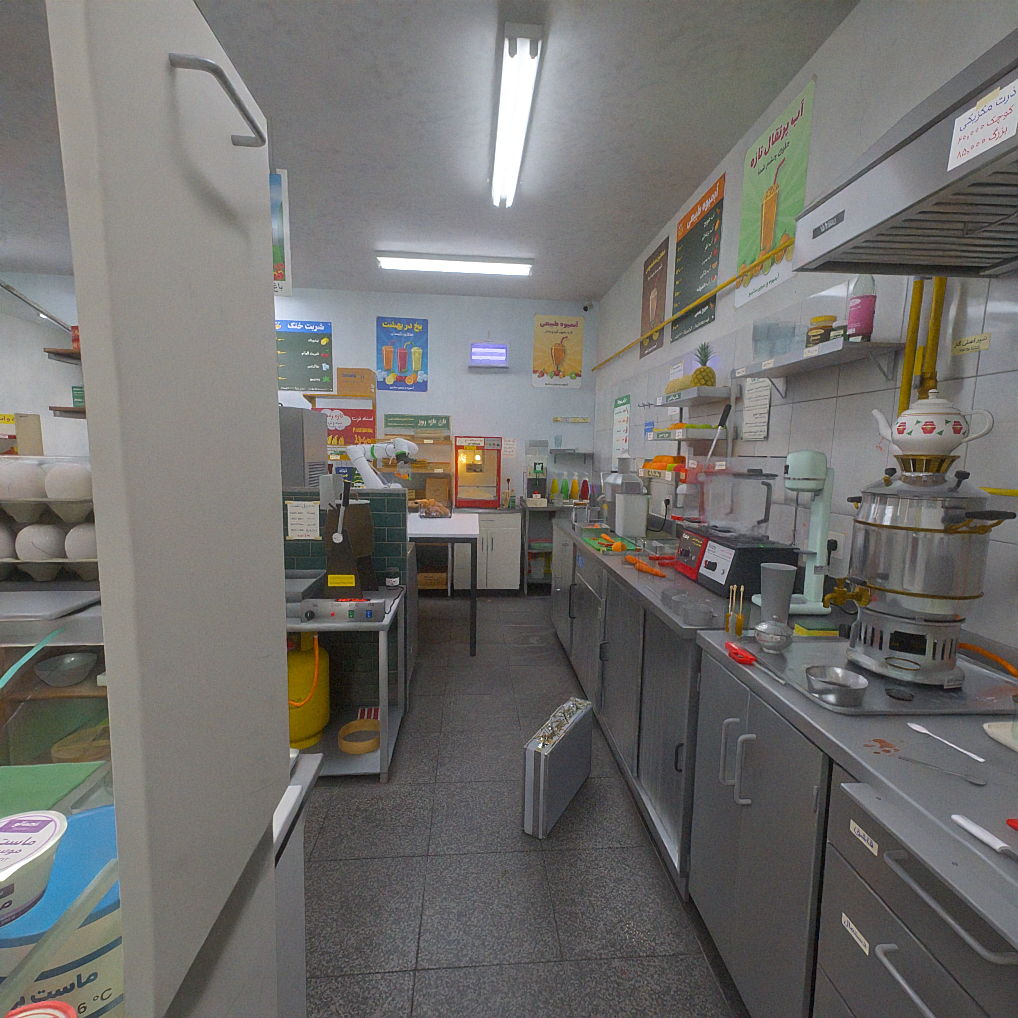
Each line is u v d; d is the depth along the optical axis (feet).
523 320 17.331
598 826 6.613
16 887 1.574
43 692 6.991
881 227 3.394
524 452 17.865
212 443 1.803
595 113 7.832
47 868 1.657
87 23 1.236
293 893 3.304
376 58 6.846
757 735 4.004
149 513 1.456
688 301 10.250
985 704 3.644
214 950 2.077
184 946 1.684
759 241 7.799
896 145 3.157
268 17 6.267
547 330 17.426
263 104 7.820
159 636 1.510
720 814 4.581
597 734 8.738
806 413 6.637
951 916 2.314
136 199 1.400
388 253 13.415
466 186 10.031
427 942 5.045
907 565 3.756
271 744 2.379
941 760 2.981
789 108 7.143
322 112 7.957
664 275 11.573
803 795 3.464
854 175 3.488
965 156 2.745
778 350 7.252
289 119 8.150
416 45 6.613
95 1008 2.088
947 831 2.436
